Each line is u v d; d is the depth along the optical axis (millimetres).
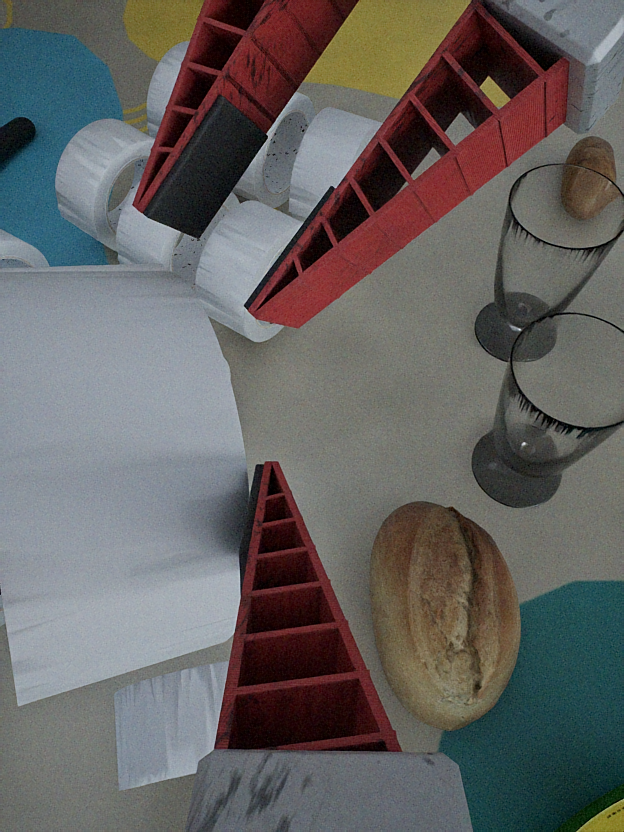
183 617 140
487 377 542
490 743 413
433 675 371
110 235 572
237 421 136
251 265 477
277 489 133
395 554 403
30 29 794
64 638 125
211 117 139
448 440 515
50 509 117
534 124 128
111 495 122
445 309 577
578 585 459
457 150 119
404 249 611
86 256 617
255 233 483
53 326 129
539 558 469
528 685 429
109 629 130
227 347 563
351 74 738
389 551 408
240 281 482
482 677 371
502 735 415
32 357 123
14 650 121
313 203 555
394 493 495
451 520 427
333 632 91
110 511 122
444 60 120
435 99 130
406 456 510
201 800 62
